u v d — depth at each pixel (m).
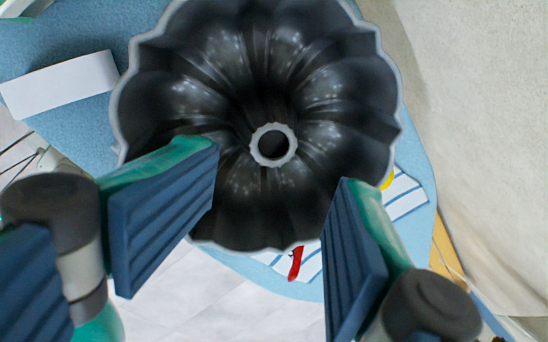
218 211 0.299
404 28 0.533
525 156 0.452
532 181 0.477
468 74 0.454
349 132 0.324
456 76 0.490
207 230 0.270
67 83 0.205
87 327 0.330
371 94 0.274
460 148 0.680
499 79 0.391
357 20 0.196
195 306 1.730
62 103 0.209
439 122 0.692
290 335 2.228
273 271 0.456
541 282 0.703
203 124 0.294
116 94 0.177
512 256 0.805
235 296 1.777
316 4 0.206
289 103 0.275
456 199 0.976
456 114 0.586
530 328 0.704
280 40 0.270
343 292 0.050
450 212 1.164
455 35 0.413
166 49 0.221
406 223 0.486
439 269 1.451
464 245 1.312
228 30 0.246
